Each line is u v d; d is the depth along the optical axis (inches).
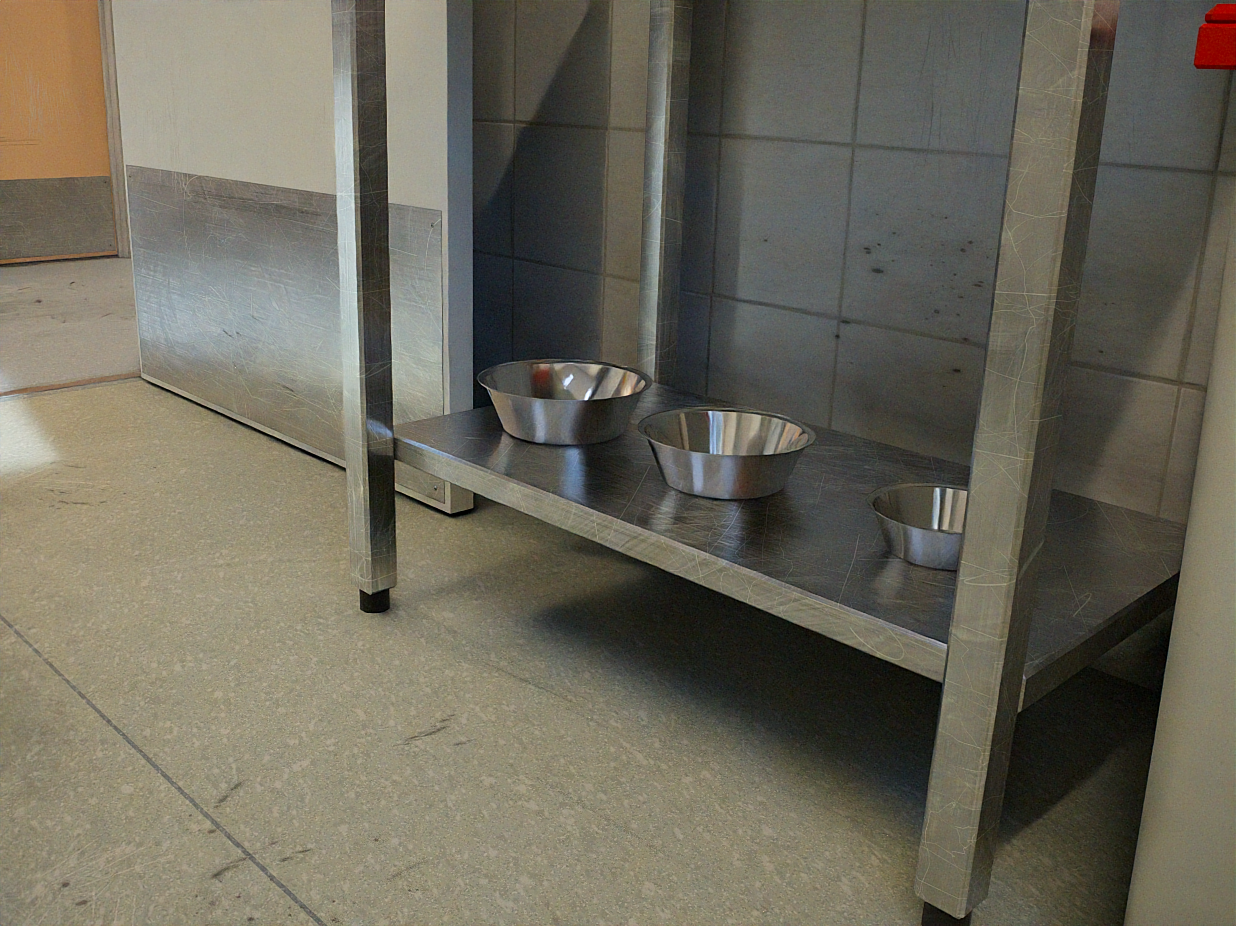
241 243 73.61
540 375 53.99
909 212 51.46
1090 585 36.60
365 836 36.26
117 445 73.66
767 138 56.18
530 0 65.91
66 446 73.14
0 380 88.36
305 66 64.74
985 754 30.16
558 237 67.96
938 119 49.61
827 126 53.61
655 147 57.38
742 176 57.63
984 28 47.36
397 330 62.99
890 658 33.66
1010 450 27.99
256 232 71.98
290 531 60.58
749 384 59.84
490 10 68.47
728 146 57.89
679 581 56.00
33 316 112.04
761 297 58.23
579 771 40.16
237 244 74.01
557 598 53.72
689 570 38.83
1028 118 26.11
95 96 143.72
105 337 103.85
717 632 50.84
